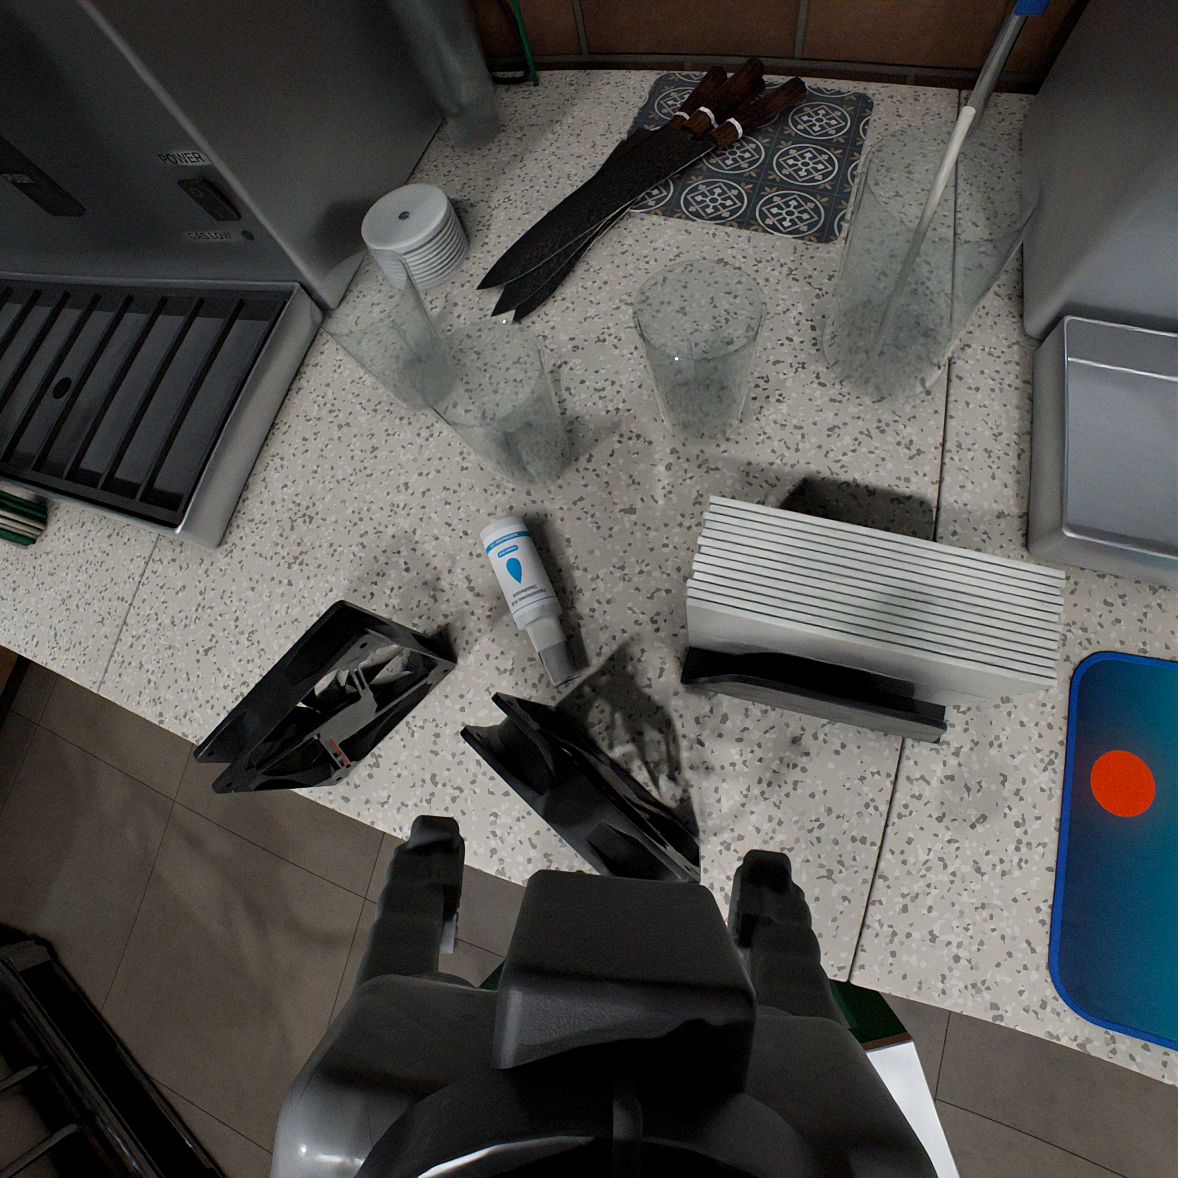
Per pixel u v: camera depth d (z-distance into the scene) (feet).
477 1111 0.186
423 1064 0.231
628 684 1.232
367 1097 0.212
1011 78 1.572
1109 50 1.063
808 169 1.564
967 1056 3.083
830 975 0.999
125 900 4.251
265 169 1.296
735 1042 0.205
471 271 1.647
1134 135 0.918
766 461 1.326
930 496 1.238
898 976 0.977
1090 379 1.226
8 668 4.877
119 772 4.608
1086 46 1.165
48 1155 3.326
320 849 4.136
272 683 0.936
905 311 1.382
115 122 1.115
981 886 0.997
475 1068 0.233
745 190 1.573
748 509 0.869
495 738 0.919
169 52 1.013
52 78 1.046
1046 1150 2.895
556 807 0.808
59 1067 3.563
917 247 0.949
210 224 1.395
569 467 1.402
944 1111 3.020
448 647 1.321
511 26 1.845
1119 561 1.043
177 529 1.373
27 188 1.052
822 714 1.062
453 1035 0.253
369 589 1.397
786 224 1.513
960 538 1.200
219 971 3.963
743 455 1.339
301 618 1.406
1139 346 1.147
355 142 1.548
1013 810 1.027
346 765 1.231
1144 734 1.013
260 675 1.380
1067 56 1.250
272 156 1.303
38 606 1.584
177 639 1.454
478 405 1.499
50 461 1.730
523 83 1.907
